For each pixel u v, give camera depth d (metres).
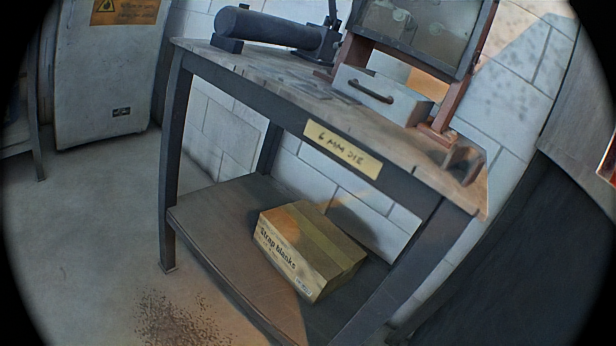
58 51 0.785
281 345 0.817
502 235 0.628
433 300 0.794
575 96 0.356
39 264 0.605
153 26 1.169
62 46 0.790
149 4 1.062
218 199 0.866
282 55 0.687
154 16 1.133
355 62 0.564
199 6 1.220
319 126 0.376
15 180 0.780
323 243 0.696
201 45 0.509
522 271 0.390
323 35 0.701
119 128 1.353
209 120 1.348
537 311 0.259
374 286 0.772
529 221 0.489
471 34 0.360
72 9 0.701
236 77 0.447
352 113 0.389
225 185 0.939
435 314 0.773
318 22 0.878
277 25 0.562
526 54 0.529
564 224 0.314
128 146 1.405
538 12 0.459
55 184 0.924
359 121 0.365
